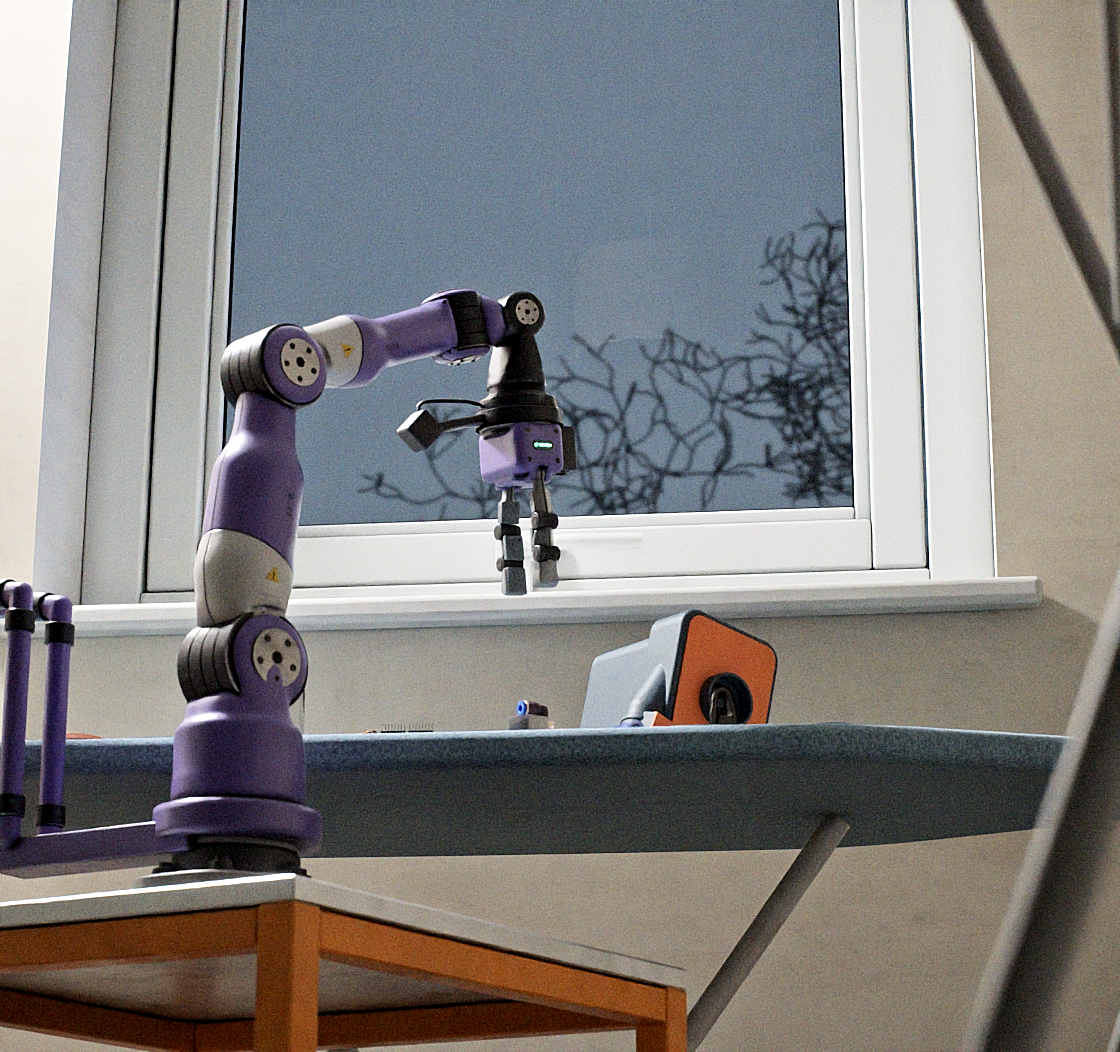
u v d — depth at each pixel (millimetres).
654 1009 2057
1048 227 2720
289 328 2160
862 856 2572
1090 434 2655
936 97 2937
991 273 2714
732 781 2242
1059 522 2635
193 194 3035
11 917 1847
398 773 2223
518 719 2241
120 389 2973
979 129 2759
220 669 2057
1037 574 2623
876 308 2888
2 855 2113
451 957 1857
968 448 2824
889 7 2983
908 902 2553
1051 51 2772
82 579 2918
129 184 3040
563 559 2859
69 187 2921
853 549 2819
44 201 2881
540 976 1941
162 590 2912
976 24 1264
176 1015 2270
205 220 3024
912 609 2612
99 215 3024
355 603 2672
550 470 2307
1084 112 2748
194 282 3005
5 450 2807
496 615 2652
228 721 2039
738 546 2837
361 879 2631
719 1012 2331
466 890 2614
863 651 2626
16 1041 2633
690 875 2589
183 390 2971
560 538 2820
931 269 2884
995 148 2751
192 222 3025
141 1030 2251
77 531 2913
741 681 2416
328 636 2704
